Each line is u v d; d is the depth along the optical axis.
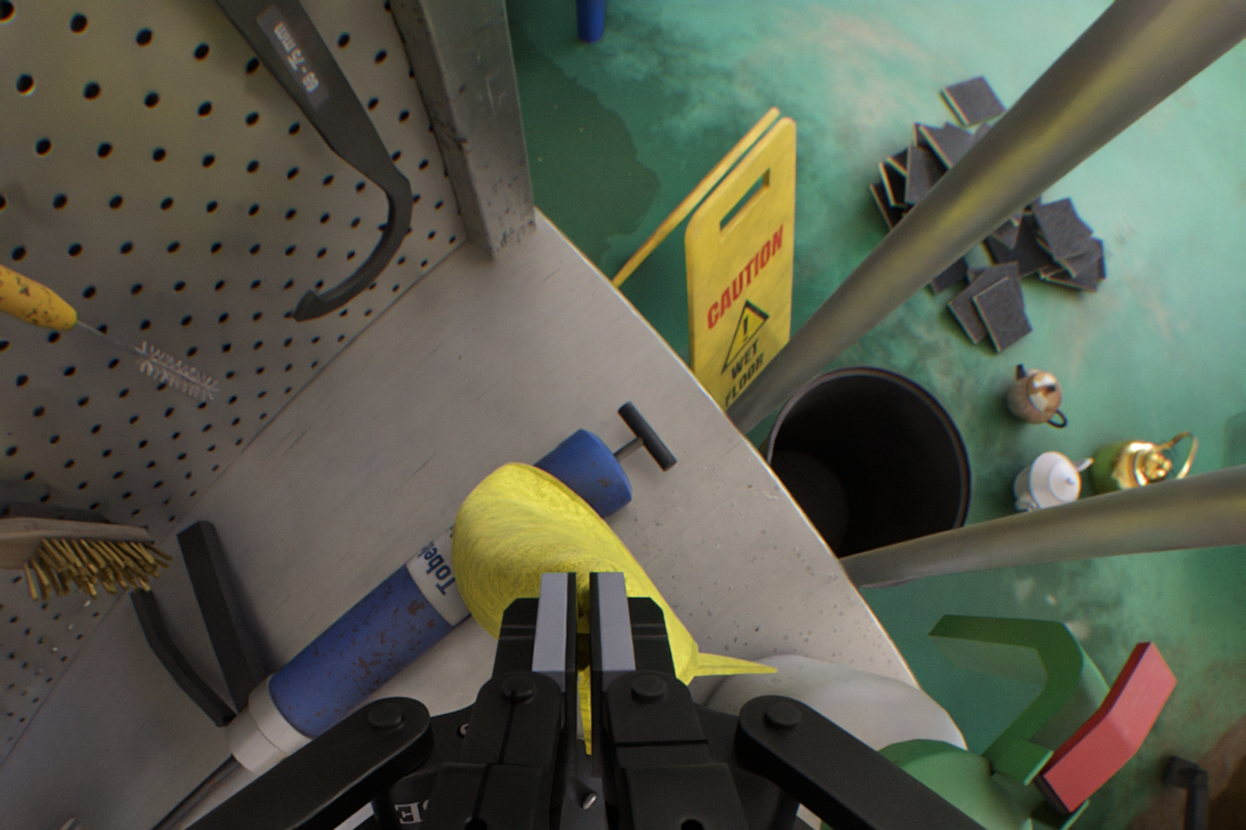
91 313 0.224
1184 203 0.845
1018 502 1.058
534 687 0.093
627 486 0.371
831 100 0.915
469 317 0.388
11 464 0.261
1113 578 1.118
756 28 0.881
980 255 0.974
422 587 0.388
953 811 0.073
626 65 0.938
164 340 0.273
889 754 0.235
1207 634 1.114
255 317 0.323
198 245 0.234
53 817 0.518
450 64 0.197
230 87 0.169
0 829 0.529
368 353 0.400
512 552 0.204
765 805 0.090
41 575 0.290
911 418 0.822
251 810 0.081
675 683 0.094
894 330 1.047
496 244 0.357
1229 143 0.768
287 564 0.444
